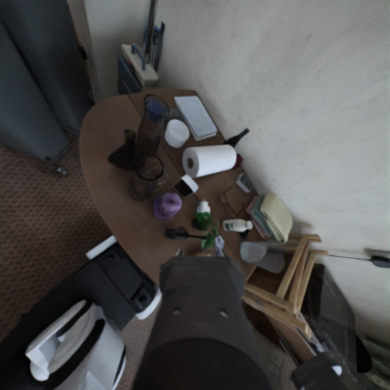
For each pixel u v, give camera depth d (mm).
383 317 695
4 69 400
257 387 57
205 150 481
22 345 559
